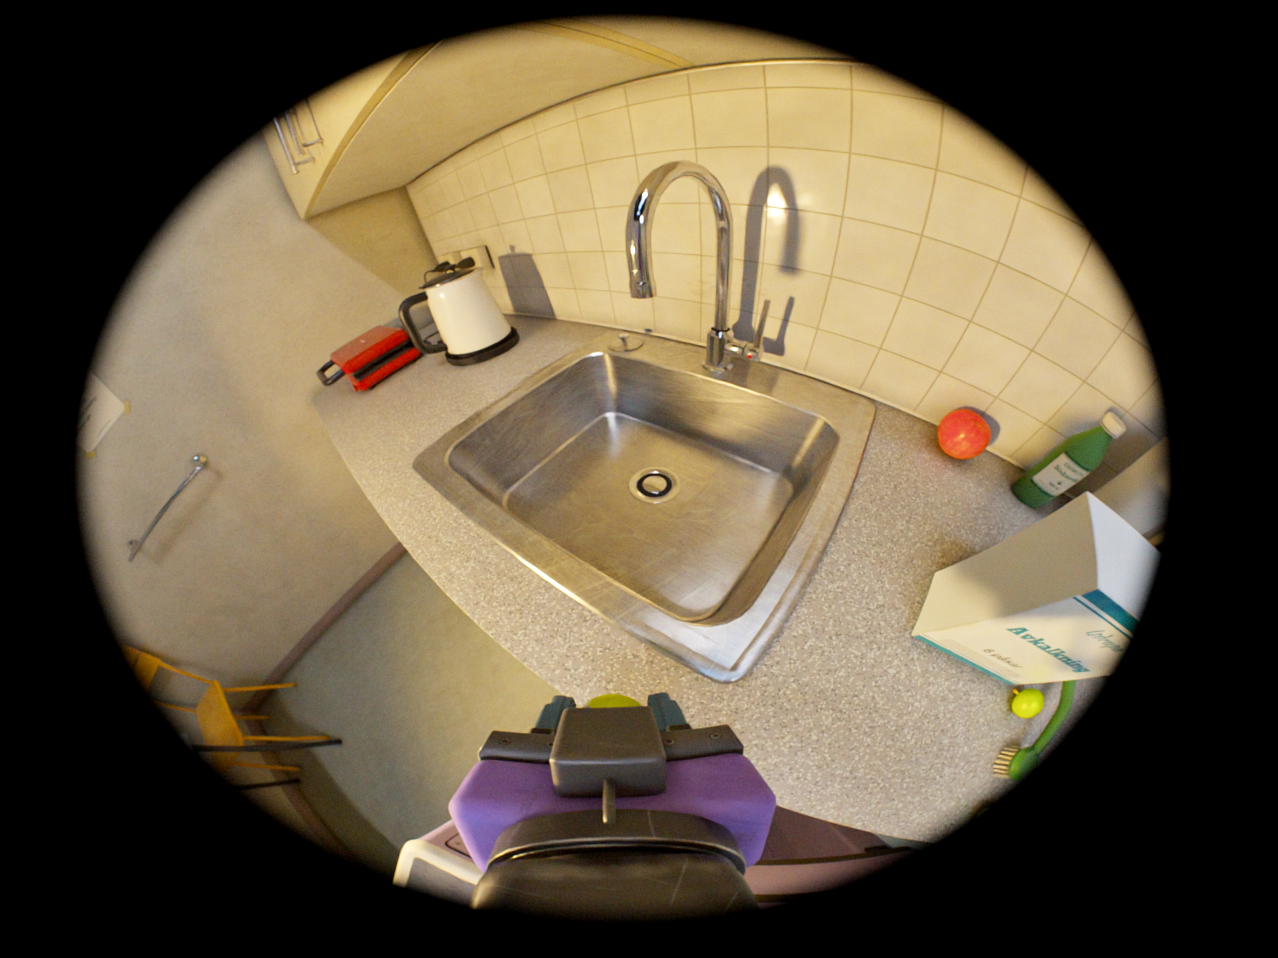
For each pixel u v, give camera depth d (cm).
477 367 62.1
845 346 39.9
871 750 14.6
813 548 29.1
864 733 16.0
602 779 5.5
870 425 39.1
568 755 5.9
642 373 57.4
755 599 26.9
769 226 31.3
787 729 18.2
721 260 34.3
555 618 28.0
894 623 22.4
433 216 60.5
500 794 5.0
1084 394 16.0
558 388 57.7
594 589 29.5
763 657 23.2
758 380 48.0
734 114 18.1
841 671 20.8
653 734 7.1
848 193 21.3
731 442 57.3
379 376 63.9
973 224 14.6
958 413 30.7
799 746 16.8
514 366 59.8
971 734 11.7
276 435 67.5
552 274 61.7
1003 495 28.0
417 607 114.2
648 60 11.3
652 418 65.9
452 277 48.0
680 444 62.9
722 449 60.2
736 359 52.4
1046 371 19.4
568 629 27.2
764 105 15.3
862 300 32.5
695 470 58.3
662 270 47.5
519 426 55.0
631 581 46.0
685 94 17.3
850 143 15.3
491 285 76.2
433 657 99.2
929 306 26.6
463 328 56.6
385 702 84.3
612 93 19.7
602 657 25.1
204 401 44.0
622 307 60.1
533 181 40.6
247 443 60.0
